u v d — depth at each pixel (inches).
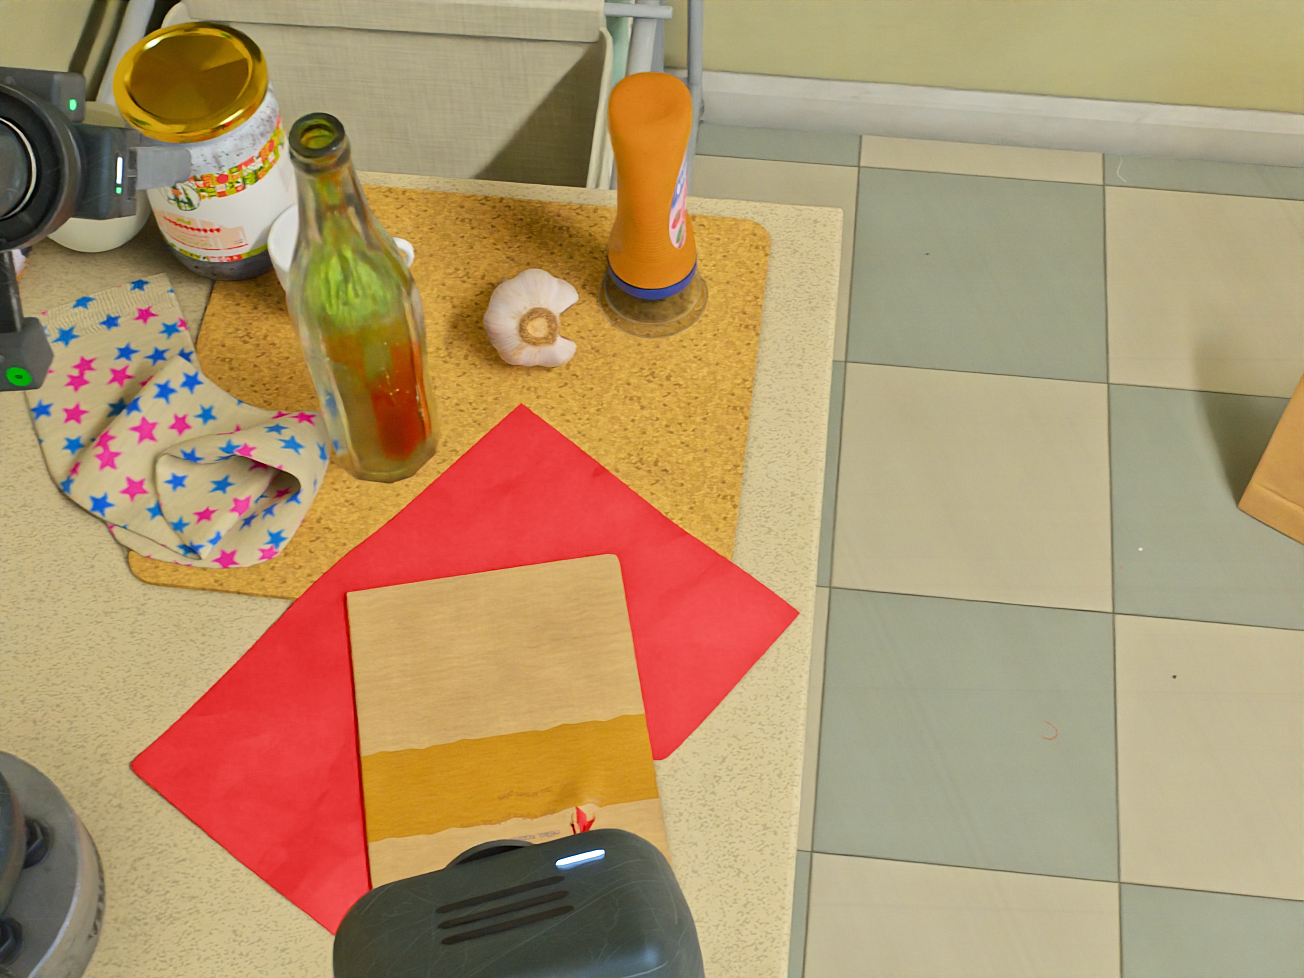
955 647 80.00
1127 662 79.53
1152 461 84.91
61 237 44.34
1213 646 79.90
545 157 63.90
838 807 76.19
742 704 39.15
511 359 42.65
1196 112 92.09
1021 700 78.65
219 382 43.50
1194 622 80.52
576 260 45.31
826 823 75.83
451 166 64.71
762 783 38.20
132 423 41.75
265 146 41.91
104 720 39.10
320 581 40.60
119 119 44.87
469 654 39.60
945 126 94.43
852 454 85.28
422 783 38.11
